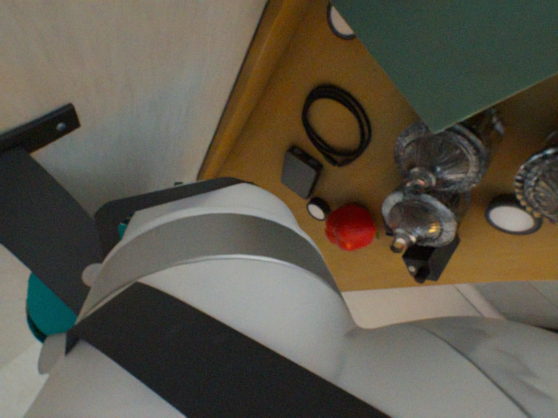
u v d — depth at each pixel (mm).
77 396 51
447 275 549
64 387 55
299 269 78
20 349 1007
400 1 227
